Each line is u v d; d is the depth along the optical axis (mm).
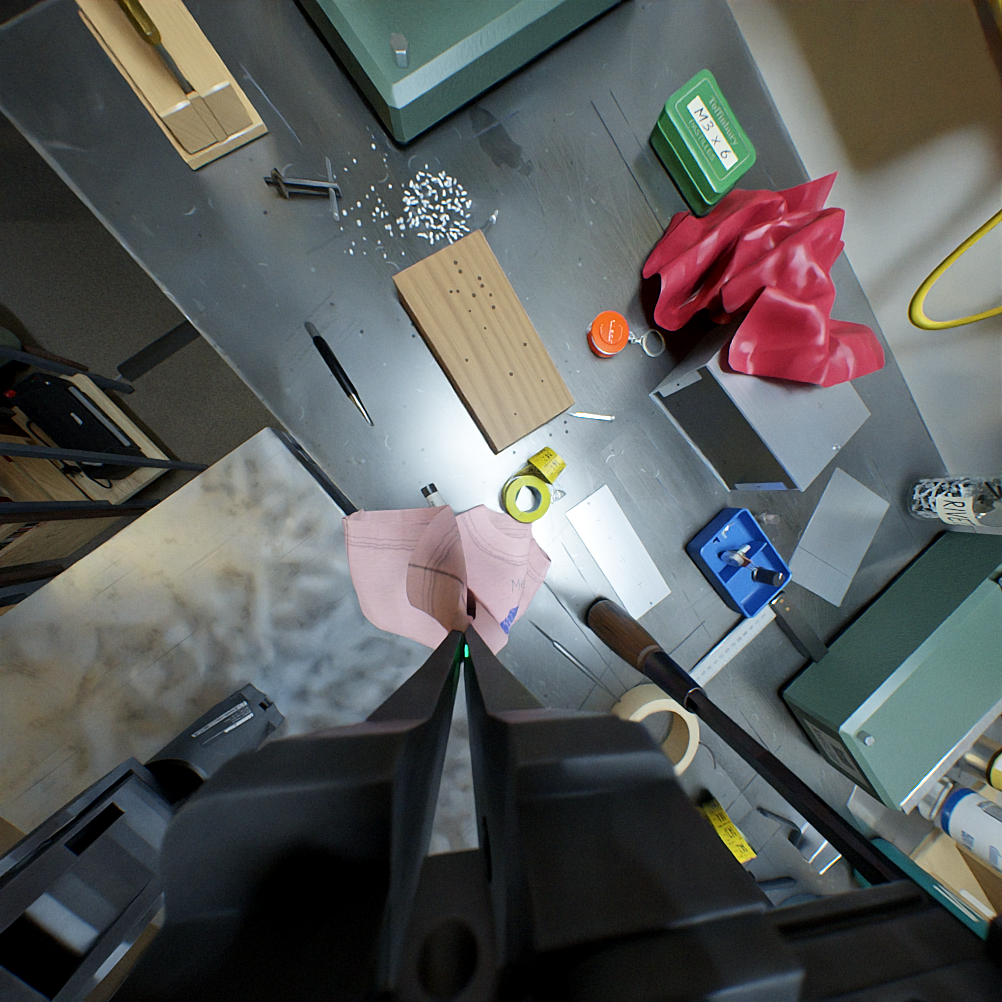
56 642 195
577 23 189
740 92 218
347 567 220
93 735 202
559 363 212
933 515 261
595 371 216
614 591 232
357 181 183
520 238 201
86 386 759
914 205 209
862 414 189
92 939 103
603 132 205
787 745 271
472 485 208
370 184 185
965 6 159
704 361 176
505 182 197
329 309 186
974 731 236
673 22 207
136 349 877
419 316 177
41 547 794
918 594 253
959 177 190
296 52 174
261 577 212
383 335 192
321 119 178
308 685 222
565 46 197
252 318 180
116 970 993
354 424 193
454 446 204
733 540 242
